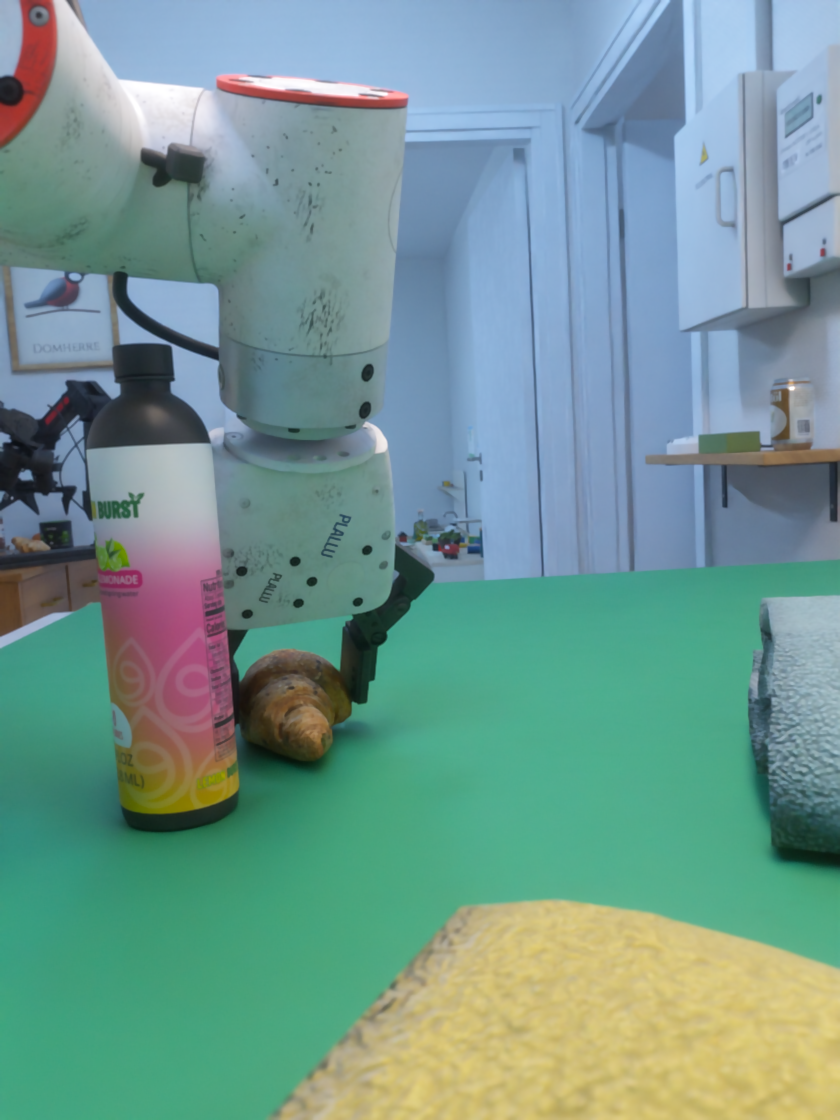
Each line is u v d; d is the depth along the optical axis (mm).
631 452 3131
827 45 1502
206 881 363
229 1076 246
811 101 1422
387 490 484
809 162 1442
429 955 177
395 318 7112
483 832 395
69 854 396
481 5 3012
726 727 521
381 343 434
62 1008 282
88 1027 271
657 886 339
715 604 913
